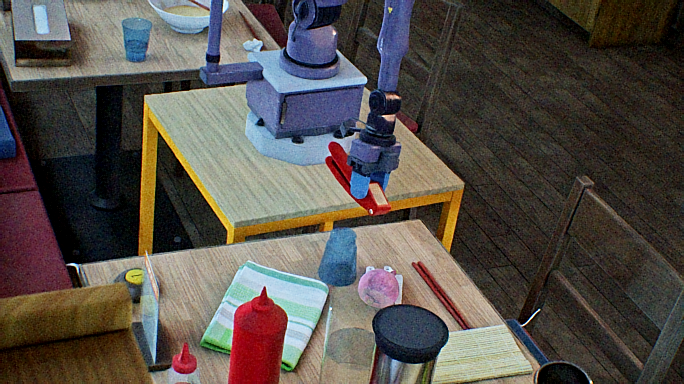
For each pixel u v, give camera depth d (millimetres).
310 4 2207
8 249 2409
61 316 579
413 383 1470
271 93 2274
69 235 3194
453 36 3037
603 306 3272
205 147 2329
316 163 2328
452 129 4107
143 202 2623
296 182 2259
